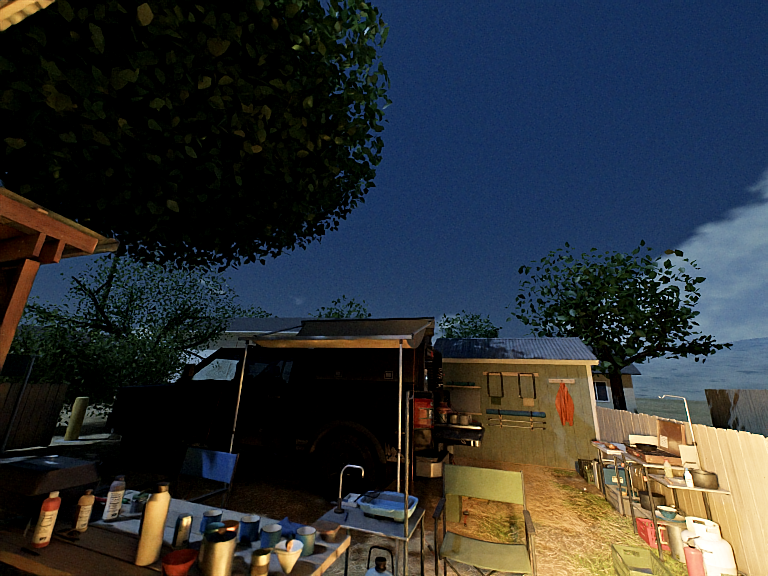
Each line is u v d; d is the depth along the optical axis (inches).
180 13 185.87
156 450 202.80
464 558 79.91
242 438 183.79
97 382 364.00
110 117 202.08
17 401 236.24
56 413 260.06
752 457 99.34
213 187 224.02
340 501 76.06
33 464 65.41
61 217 103.08
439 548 120.77
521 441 266.00
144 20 152.67
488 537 131.09
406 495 66.73
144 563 50.02
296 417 178.24
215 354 214.29
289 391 183.11
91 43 190.72
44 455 228.33
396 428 157.77
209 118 219.87
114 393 382.73
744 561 105.33
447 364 302.92
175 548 54.69
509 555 82.01
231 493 168.72
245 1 183.98
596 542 130.54
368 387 171.73
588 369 264.86
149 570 48.89
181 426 199.71
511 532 136.32
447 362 303.43
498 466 249.21
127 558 51.82
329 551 56.49
